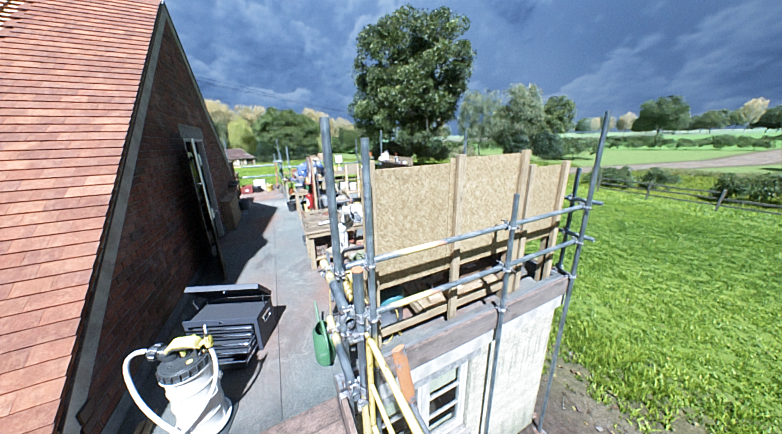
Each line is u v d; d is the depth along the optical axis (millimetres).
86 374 1366
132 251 1984
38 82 2122
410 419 661
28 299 1348
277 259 3935
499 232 2435
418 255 2032
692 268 7630
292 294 3007
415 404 1015
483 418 2972
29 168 1712
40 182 1687
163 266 2426
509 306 2435
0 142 1764
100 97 2211
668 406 3811
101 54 2497
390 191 1764
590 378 4225
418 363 2025
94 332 1463
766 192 13357
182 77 3928
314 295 2972
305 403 1742
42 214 1586
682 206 13992
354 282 967
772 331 5159
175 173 3082
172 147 3105
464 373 2652
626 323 5515
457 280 2035
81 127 1996
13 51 2225
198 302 2913
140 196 2212
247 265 3768
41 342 1265
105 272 1623
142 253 2110
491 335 2487
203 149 4546
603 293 6558
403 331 2368
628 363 4535
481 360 2630
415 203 1889
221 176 5661
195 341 1437
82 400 1318
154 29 3031
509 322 2581
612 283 6979
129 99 2285
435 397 2541
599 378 4230
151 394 1842
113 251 1729
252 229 5370
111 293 1683
